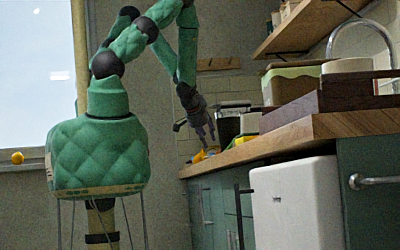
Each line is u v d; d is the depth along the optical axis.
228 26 3.644
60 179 2.429
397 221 1.105
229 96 3.603
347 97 1.127
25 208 3.444
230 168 2.171
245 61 3.638
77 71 2.617
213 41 3.628
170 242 3.511
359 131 1.111
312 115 1.105
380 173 1.109
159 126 3.556
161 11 2.515
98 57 2.444
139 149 2.500
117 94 2.448
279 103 1.578
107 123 2.441
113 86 2.446
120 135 2.462
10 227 3.428
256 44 3.653
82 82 2.610
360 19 2.097
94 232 2.557
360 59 1.187
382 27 2.103
